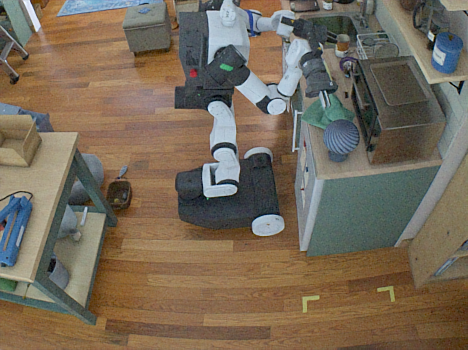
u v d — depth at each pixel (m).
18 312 2.099
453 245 1.335
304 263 2.035
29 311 2.101
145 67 3.842
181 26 1.620
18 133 2.037
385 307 1.661
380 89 1.454
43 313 2.082
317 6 2.438
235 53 1.422
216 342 1.783
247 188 2.365
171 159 2.895
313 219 1.808
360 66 1.608
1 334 1.974
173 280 2.146
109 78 3.827
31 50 4.585
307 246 2.019
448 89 1.336
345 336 1.612
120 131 3.234
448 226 1.404
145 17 3.781
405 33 1.331
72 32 4.696
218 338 1.800
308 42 1.414
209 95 1.804
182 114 3.239
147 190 2.718
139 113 3.355
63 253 2.215
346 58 2.023
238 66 1.449
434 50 1.140
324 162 1.558
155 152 2.982
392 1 1.509
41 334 1.964
